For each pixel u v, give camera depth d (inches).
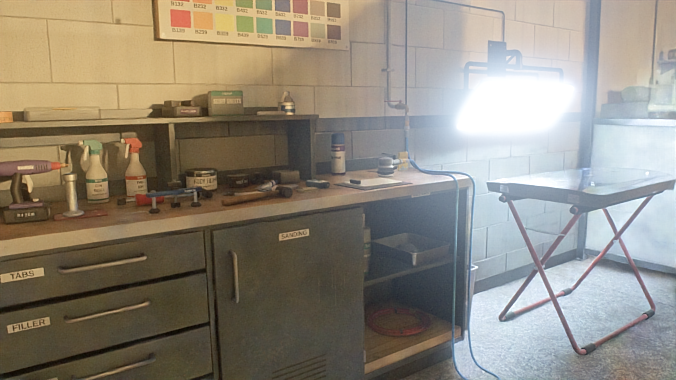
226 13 79.98
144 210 62.66
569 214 151.47
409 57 106.01
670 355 94.37
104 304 55.87
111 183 73.68
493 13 120.04
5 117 59.10
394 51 103.40
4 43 64.45
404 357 86.05
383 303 106.27
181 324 61.51
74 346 54.49
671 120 130.44
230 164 85.34
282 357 70.03
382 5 100.13
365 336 90.88
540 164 139.13
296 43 88.05
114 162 74.40
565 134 144.83
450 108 115.19
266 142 88.81
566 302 121.93
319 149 95.55
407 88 106.81
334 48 92.80
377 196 76.29
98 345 55.99
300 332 71.32
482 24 118.21
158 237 58.67
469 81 117.90
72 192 58.88
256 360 67.61
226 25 80.23
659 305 118.53
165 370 60.98
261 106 87.39
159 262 59.00
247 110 85.00
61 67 68.73
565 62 140.49
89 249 54.27
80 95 70.58
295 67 90.37
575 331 105.96
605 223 148.93
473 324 110.66
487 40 119.90
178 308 61.04
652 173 109.11
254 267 65.73
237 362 65.94
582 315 114.05
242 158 86.50
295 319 70.54
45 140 68.70
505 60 124.23
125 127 74.70
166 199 70.34
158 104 77.12
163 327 60.21
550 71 125.49
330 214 71.88
